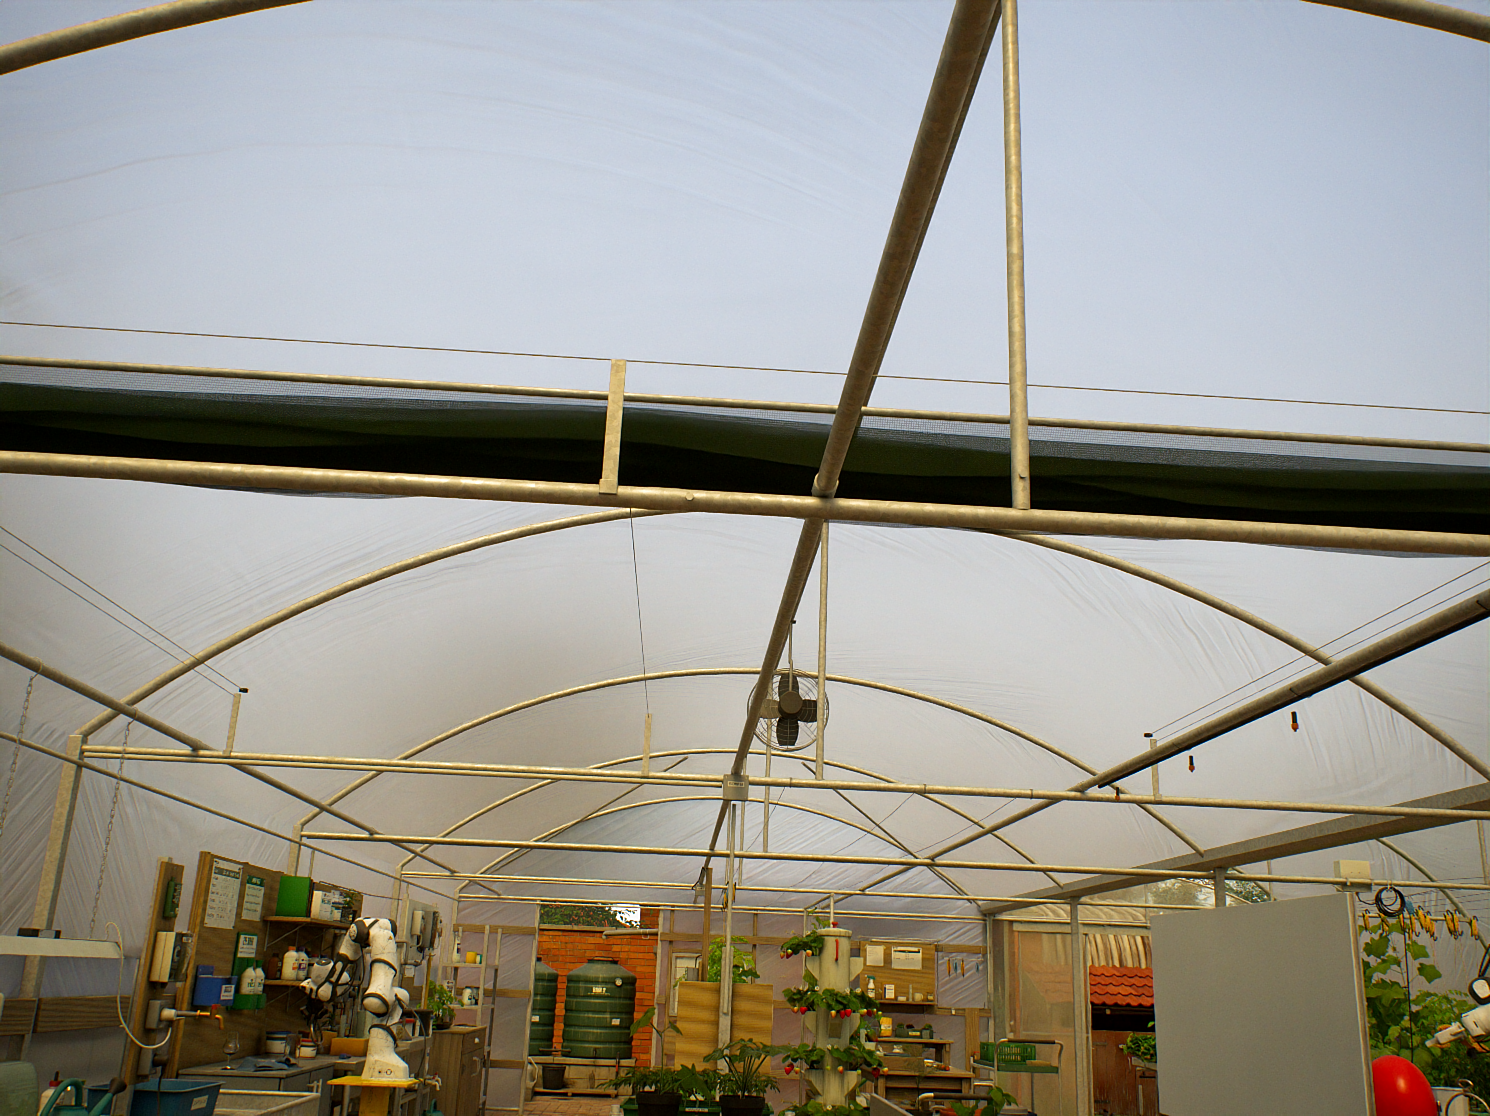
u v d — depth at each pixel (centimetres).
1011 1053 1146.3
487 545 514.8
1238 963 425.9
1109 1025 1645.4
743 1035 474.1
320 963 624.6
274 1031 689.0
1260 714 355.0
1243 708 355.9
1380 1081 397.6
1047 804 542.5
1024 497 208.7
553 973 1590.7
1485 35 241.9
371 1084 567.7
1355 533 209.9
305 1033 711.2
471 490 203.8
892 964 1337.5
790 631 674.3
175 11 225.8
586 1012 1560.3
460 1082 1007.3
